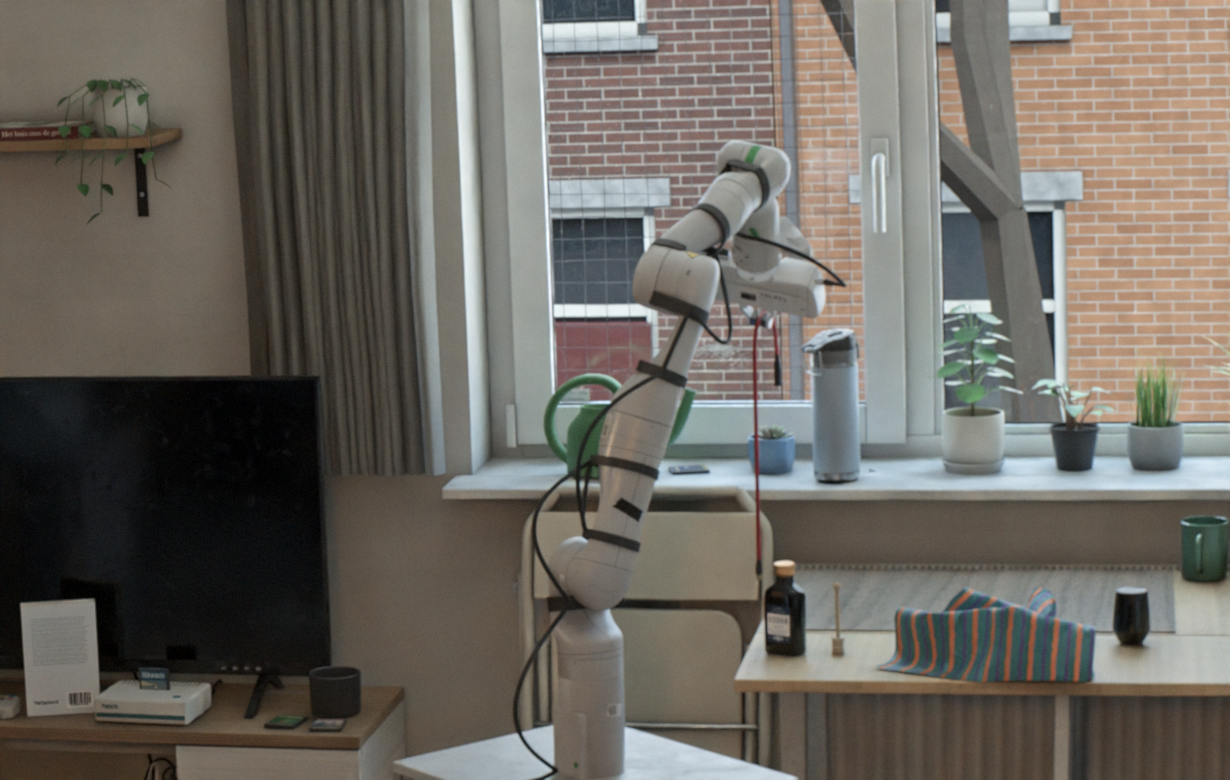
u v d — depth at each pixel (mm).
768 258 4666
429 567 5697
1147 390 5271
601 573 4344
